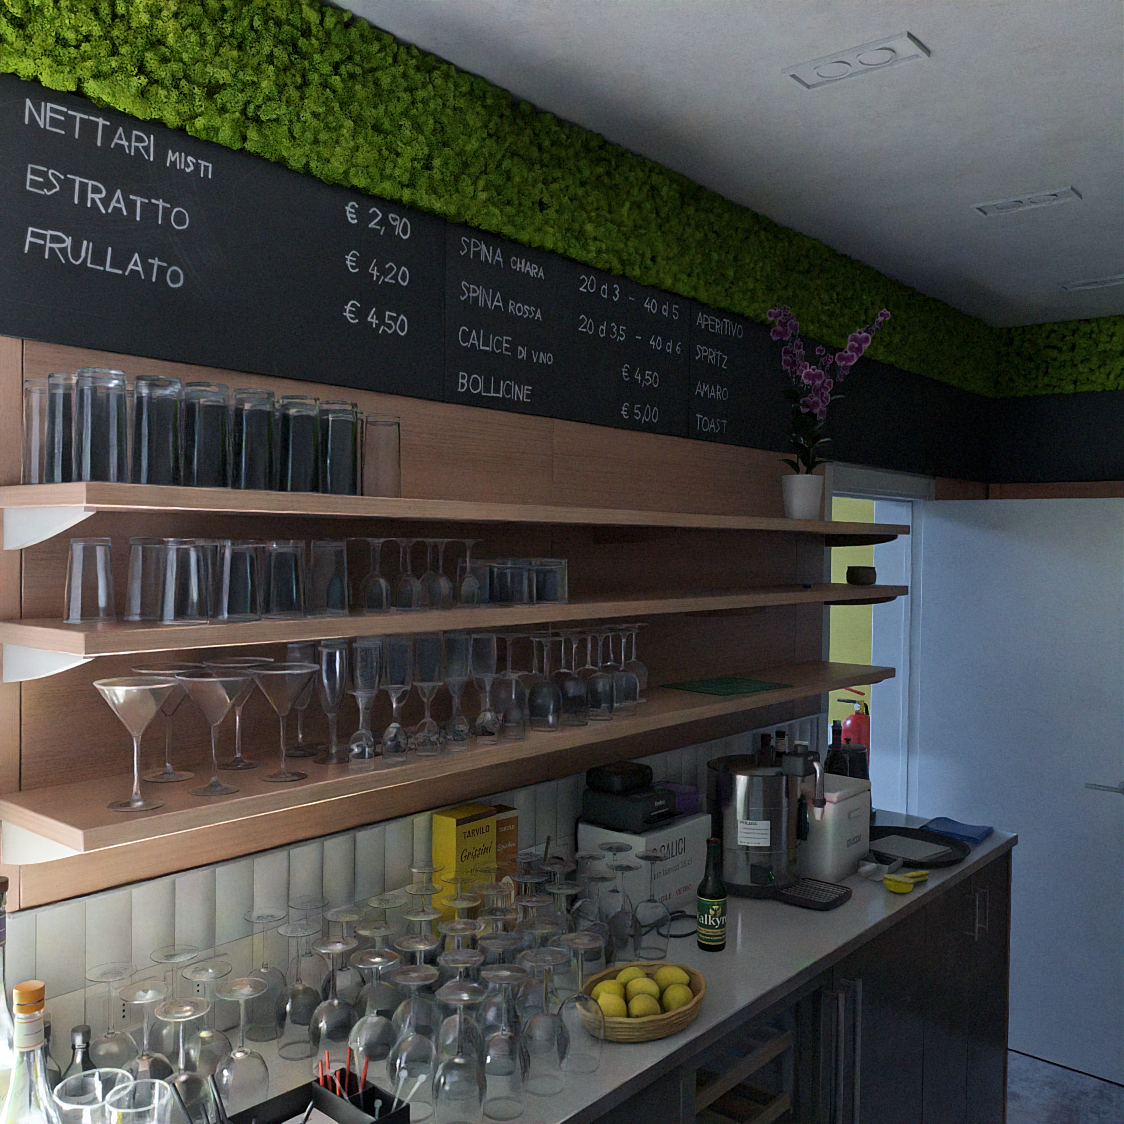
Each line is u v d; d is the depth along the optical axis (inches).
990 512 156.33
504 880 89.13
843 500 210.38
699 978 77.59
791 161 104.61
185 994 69.51
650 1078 68.35
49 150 61.47
